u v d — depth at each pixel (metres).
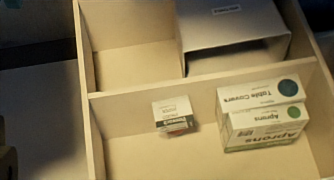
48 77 1.961
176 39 1.848
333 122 1.355
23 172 1.729
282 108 1.424
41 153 1.764
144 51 1.944
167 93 1.496
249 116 1.419
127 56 1.944
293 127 1.431
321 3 1.713
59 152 1.754
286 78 1.463
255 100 1.442
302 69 1.453
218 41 1.554
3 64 2.031
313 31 1.861
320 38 1.469
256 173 1.570
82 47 1.593
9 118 1.876
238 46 1.820
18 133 1.829
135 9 1.782
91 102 1.502
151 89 1.466
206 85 1.477
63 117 1.839
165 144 1.691
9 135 1.831
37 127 1.832
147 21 1.847
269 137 1.476
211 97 1.545
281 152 1.596
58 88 1.922
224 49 1.824
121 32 1.891
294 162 1.567
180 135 1.702
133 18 1.825
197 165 1.624
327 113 1.393
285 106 1.427
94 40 1.920
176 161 1.646
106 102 1.510
